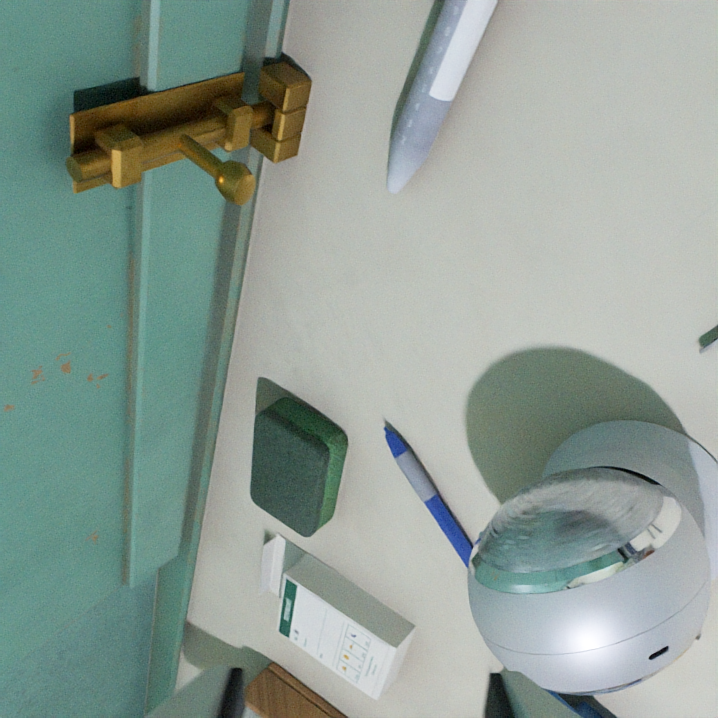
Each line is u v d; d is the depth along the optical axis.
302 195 0.347
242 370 0.445
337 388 0.409
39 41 0.233
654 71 0.242
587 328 0.307
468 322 0.337
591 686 0.290
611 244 0.282
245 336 0.426
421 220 0.320
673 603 0.271
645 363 0.302
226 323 0.415
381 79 0.293
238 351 0.437
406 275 0.341
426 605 0.481
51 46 0.237
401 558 0.467
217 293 0.403
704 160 0.249
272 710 0.624
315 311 0.385
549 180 0.280
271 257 0.380
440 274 0.331
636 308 0.291
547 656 0.283
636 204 0.268
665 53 0.237
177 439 0.457
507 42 0.261
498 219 0.301
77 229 0.295
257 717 0.631
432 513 0.413
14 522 0.392
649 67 0.242
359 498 0.455
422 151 0.290
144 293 0.342
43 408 0.350
